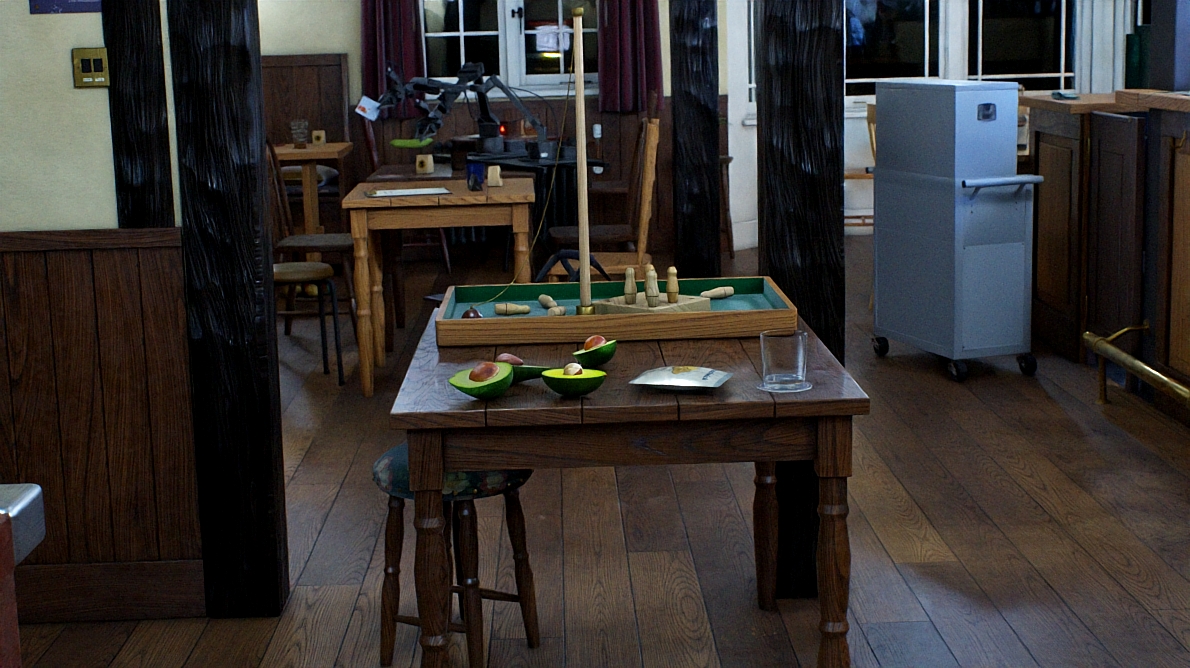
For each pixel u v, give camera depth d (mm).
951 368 6514
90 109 3910
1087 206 6683
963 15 10783
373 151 9642
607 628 3956
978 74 10854
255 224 3943
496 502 5030
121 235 3949
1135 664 3649
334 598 4218
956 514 4780
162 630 4025
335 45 10101
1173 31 5821
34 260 3966
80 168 3932
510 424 2907
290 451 5712
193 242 3945
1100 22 10772
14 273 3969
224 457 4030
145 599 4094
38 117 3911
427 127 7512
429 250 10228
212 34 3873
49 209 3946
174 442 4043
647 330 3480
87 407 4025
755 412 2913
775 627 3932
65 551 4082
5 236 3944
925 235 6631
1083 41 10809
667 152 10249
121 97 3896
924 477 5172
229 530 4060
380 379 6848
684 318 3477
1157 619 3915
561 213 10295
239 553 4070
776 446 2969
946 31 10781
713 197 6999
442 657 3010
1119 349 5856
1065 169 6847
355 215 6396
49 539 4076
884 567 4338
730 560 4429
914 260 6724
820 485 2986
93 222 3953
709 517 4818
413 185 6880
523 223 6427
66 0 3867
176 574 4086
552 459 2964
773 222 3973
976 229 6450
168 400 4026
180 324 3997
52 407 4024
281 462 4176
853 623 3944
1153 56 6022
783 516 4092
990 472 5207
